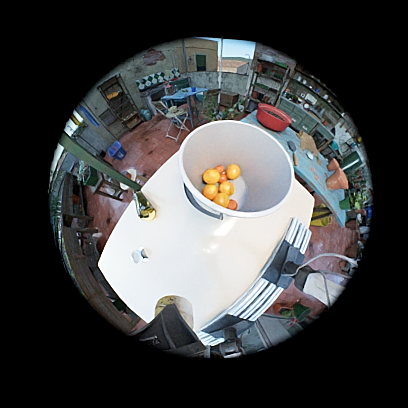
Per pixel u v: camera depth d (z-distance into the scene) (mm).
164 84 1358
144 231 349
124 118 1536
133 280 269
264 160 253
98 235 994
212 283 289
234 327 164
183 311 66
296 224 317
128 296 229
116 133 1640
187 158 199
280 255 275
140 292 251
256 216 132
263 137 208
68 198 583
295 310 497
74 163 777
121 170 1393
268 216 368
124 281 259
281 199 146
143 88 1204
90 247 745
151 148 1519
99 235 996
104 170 297
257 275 293
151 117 1926
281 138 582
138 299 233
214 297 266
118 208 1164
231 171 344
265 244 333
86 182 538
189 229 356
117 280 253
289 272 213
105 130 1275
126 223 356
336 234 937
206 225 361
